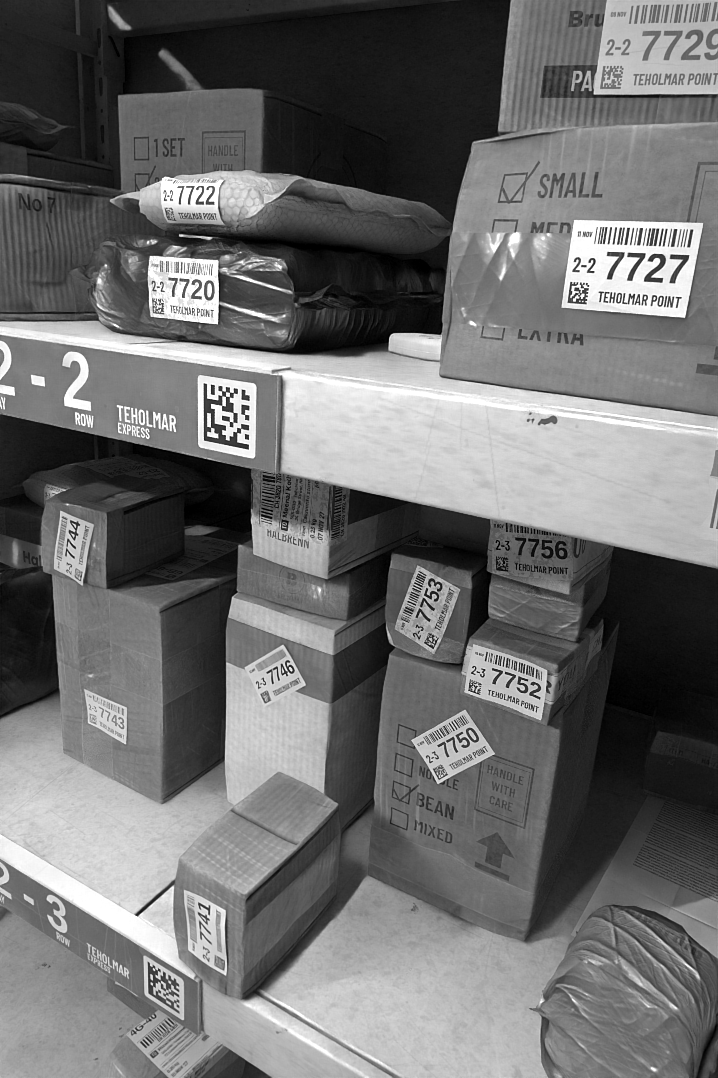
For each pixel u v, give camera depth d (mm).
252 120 730
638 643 986
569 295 379
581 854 731
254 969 562
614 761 879
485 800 604
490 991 583
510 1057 535
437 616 599
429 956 610
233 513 1108
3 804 745
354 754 720
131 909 635
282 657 675
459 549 627
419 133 970
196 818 744
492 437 362
